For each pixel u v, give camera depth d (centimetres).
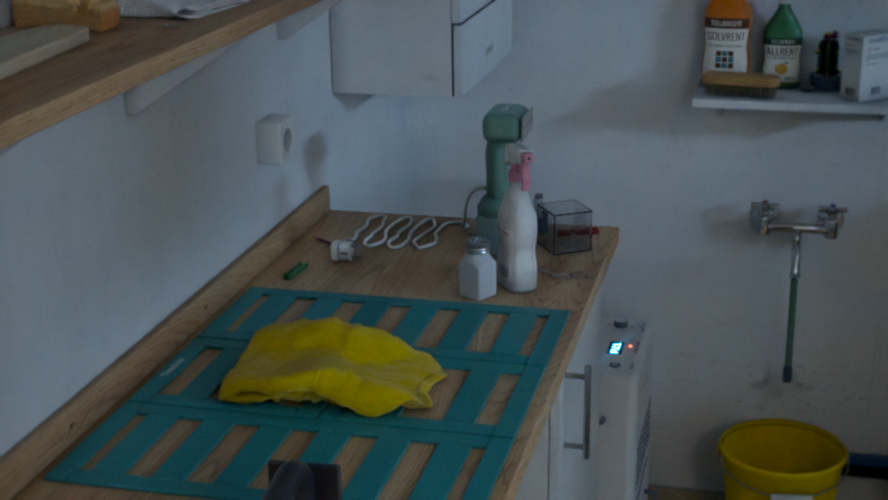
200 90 217.8
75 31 148.8
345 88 279.8
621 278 338.8
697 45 316.6
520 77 328.7
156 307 207.3
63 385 181.4
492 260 229.5
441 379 199.5
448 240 259.8
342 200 292.2
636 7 317.1
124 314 197.2
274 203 253.0
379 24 273.9
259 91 242.2
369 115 307.3
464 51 273.7
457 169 339.9
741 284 332.1
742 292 332.7
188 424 186.5
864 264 323.6
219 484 169.5
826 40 302.9
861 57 290.4
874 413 334.5
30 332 172.5
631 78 322.6
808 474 306.5
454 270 243.8
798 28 302.8
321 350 199.8
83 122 182.1
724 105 297.4
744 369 338.8
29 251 171.0
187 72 189.1
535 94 329.2
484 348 210.2
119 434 183.9
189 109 214.2
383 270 244.3
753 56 314.4
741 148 321.7
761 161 321.6
